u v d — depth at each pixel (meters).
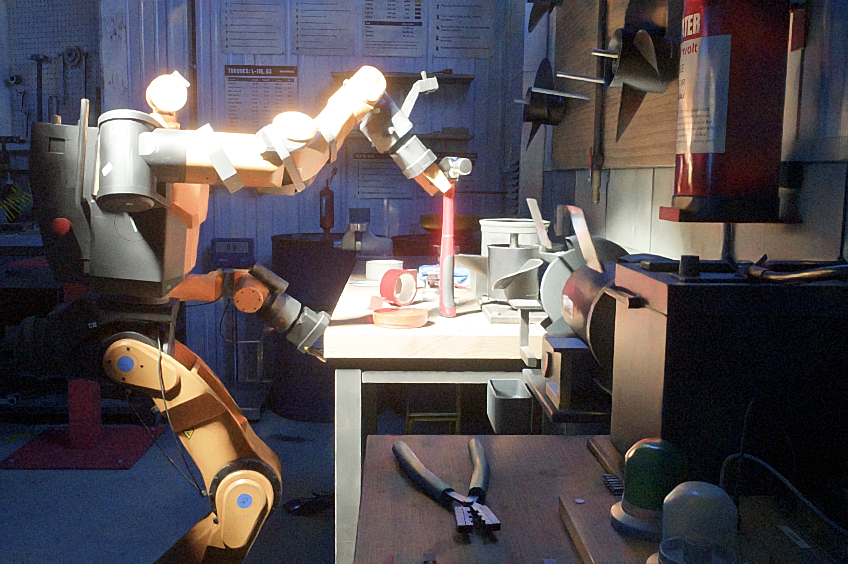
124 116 1.343
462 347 1.541
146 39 4.340
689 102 1.177
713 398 0.736
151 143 1.352
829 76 1.127
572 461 0.854
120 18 3.960
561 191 2.904
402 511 0.721
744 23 1.120
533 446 0.900
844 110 1.076
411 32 4.377
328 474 3.306
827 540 0.635
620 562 0.598
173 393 1.582
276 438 3.748
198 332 4.543
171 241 1.522
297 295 3.943
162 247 1.511
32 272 3.775
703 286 0.722
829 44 1.125
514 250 1.745
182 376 1.581
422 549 0.648
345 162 4.452
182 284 1.894
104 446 3.568
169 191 1.412
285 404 4.057
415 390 3.657
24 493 3.069
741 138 1.139
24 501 2.995
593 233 2.430
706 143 1.158
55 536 2.712
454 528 0.687
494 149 4.480
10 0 4.183
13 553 2.587
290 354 4.001
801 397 0.739
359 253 2.943
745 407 0.738
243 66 4.366
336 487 1.577
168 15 4.323
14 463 3.346
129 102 4.372
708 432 0.740
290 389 4.024
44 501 2.998
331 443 3.688
